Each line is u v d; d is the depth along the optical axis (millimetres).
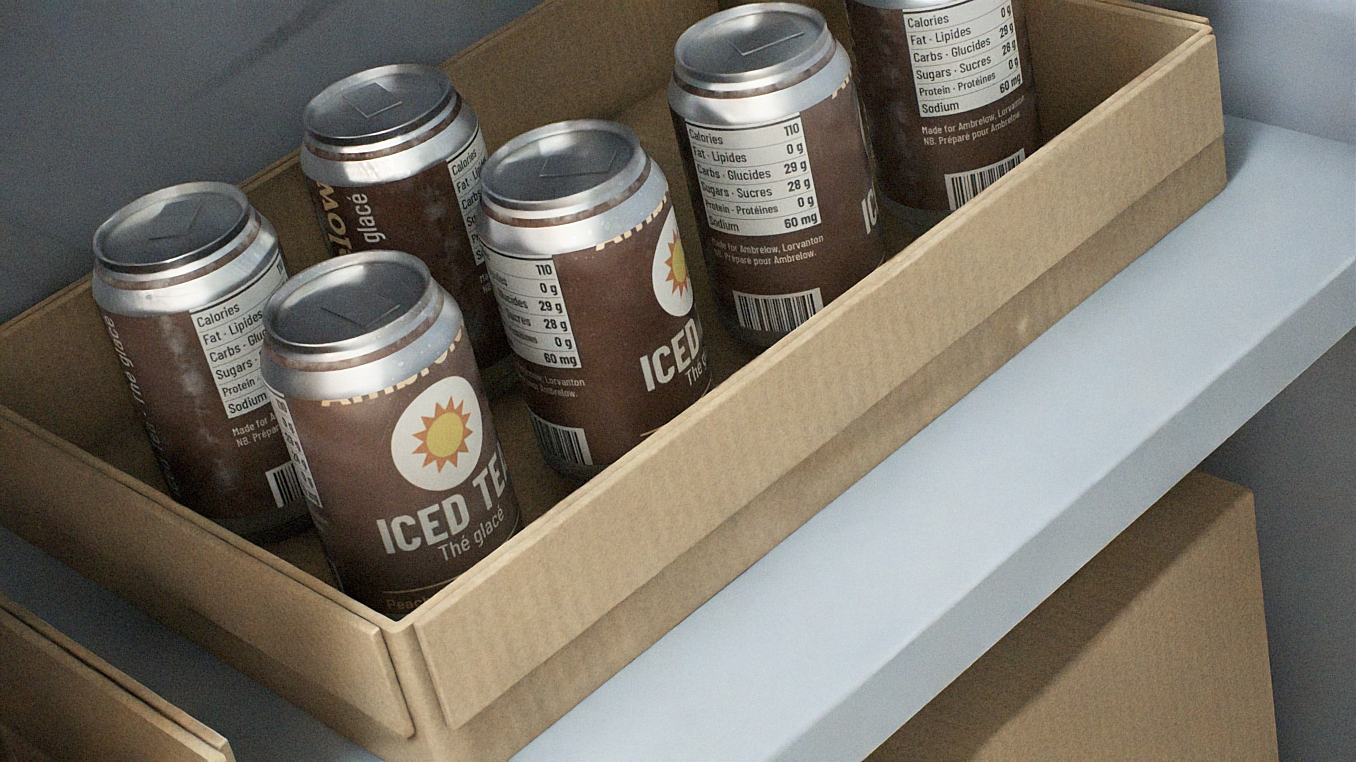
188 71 1053
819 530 855
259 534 897
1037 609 1016
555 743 793
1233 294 921
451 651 752
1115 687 1012
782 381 823
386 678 752
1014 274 894
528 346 854
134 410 990
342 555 819
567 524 772
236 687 850
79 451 861
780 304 912
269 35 1076
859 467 871
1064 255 912
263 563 784
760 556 847
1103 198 919
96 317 966
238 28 1064
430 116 893
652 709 797
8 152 1005
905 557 834
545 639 779
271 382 790
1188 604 1037
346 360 774
